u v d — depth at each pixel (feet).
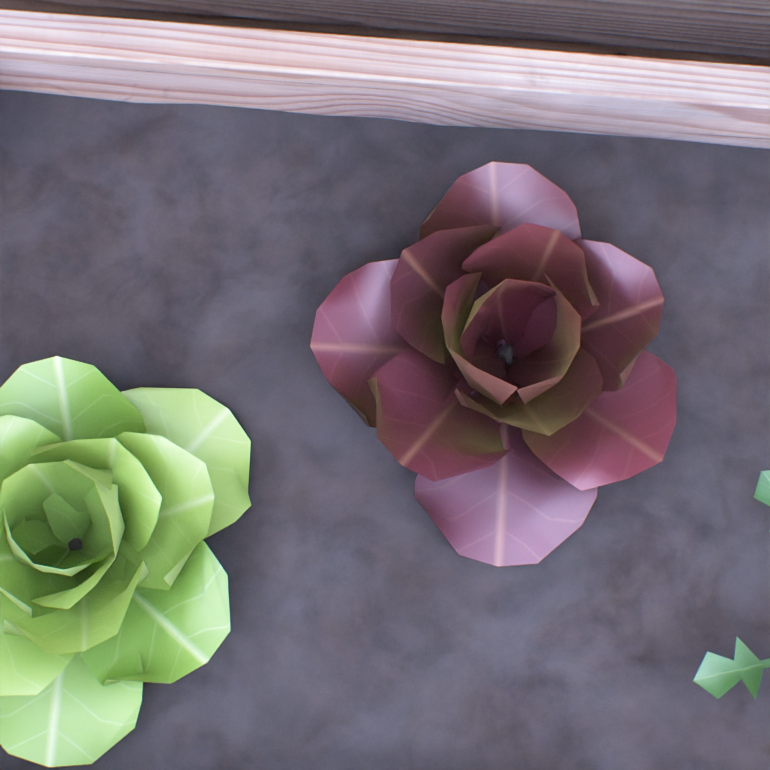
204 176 2.668
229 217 2.646
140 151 2.664
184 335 2.613
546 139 2.676
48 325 2.606
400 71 2.522
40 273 2.625
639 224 2.652
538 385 2.381
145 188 2.657
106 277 2.630
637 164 2.671
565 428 2.508
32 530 2.471
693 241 2.651
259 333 2.603
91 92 2.668
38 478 2.389
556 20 2.958
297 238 2.649
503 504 2.521
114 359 2.610
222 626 2.404
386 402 2.449
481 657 2.506
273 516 2.546
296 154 2.672
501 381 2.362
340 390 2.478
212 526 2.514
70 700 2.449
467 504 2.524
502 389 2.372
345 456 2.571
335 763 2.470
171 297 2.623
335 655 2.509
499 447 2.478
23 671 2.359
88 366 2.442
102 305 2.621
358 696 2.497
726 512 2.555
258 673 2.501
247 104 2.667
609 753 2.479
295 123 2.683
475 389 2.435
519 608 2.518
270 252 2.641
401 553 2.545
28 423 2.395
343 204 2.662
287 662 2.506
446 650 2.505
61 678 2.464
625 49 3.082
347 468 2.565
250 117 2.680
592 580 2.528
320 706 2.497
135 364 2.606
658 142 2.675
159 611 2.442
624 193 2.666
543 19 2.958
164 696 2.488
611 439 2.474
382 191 2.664
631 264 2.454
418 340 2.426
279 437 2.575
